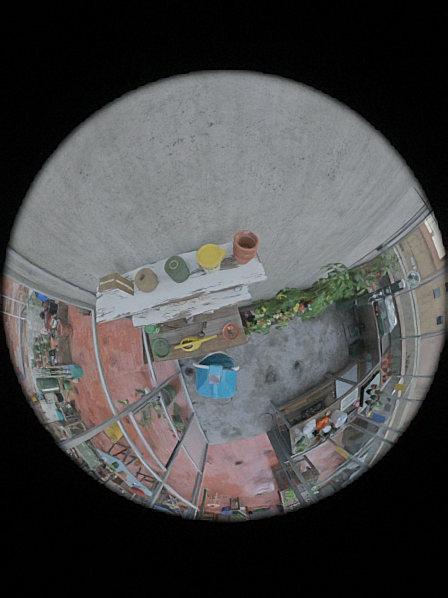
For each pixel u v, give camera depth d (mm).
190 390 1718
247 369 1807
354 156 115
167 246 409
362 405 783
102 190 146
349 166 157
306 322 1968
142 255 404
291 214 384
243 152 173
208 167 199
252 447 1396
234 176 233
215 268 403
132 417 544
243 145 157
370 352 1535
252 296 1495
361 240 651
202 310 708
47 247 139
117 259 366
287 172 226
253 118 95
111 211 206
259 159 192
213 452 1366
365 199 270
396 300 969
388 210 283
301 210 366
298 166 204
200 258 379
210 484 983
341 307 1867
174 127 95
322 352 1831
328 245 669
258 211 356
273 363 1822
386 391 852
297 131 110
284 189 279
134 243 338
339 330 1913
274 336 1925
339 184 237
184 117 80
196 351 1074
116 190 167
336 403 924
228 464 1256
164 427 1499
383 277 1194
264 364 1821
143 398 761
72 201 114
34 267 122
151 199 231
